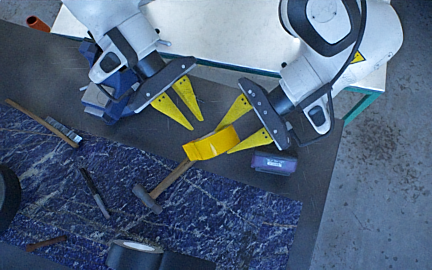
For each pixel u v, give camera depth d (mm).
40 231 749
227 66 940
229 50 933
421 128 1825
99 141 818
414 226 1654
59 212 762
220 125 516
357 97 1890
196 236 742
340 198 1702
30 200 772
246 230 746
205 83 870
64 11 981
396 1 2110
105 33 401
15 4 2123
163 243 738
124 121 836
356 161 1766
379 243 1628
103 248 736
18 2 2128
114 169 795
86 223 754
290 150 763
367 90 908
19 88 869
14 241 742
